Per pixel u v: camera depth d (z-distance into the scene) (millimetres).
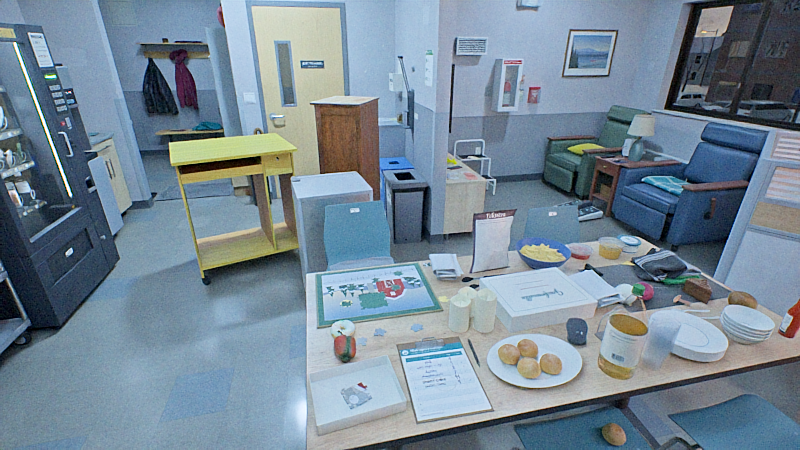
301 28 4101
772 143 2506
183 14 6025
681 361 1277
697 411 1446
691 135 4504
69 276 2622
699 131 4406
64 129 2708
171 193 4931
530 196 4879
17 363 2256
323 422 1062
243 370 2211
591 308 1466
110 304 2782
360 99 3058
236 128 4992
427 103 3357
